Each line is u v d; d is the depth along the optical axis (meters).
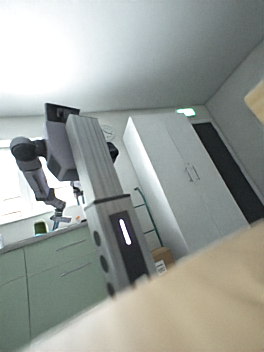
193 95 2.485
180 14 1.393
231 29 1.689
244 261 0.139
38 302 0.810
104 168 0.619
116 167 1.872
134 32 1.390
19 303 0.793
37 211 1.596
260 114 0.353
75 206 1.575
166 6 1.309
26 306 0.795
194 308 0.102
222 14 1.523
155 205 1.626
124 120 2.196
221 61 2.032
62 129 0.714
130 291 0.155
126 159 1.952
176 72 1.942
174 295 0.123
